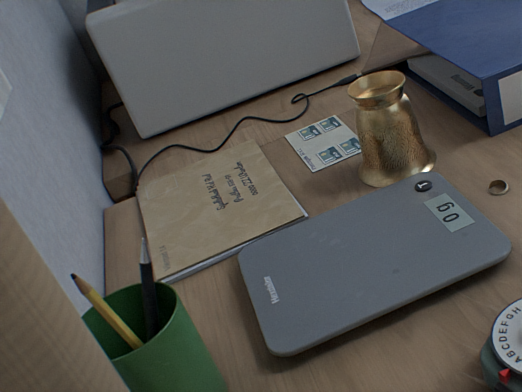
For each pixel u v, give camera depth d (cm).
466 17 85.6
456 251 55.5
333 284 56.1
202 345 48.1
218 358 54.9
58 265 56.9
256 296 57.5
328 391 48.8
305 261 59.9
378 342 51.6
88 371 27.4
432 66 88.7
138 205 81.7
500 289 53.0
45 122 73.3
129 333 42.4
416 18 90.3
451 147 73.5
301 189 74.5
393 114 67.1
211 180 80.2
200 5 90.9
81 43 125.7
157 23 90.2
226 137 91.1
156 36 90.9
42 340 25.2
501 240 55.1
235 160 83.0
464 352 48.5
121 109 113.2
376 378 48.6
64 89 91.7
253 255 62.9
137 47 90.7
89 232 72.1
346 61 103.9
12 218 25.3
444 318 51.9
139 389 44.0
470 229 57.5
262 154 82.4
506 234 58.5
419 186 64.7
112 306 49.1
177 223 73.6
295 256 60.9
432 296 54.4
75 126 88.5
